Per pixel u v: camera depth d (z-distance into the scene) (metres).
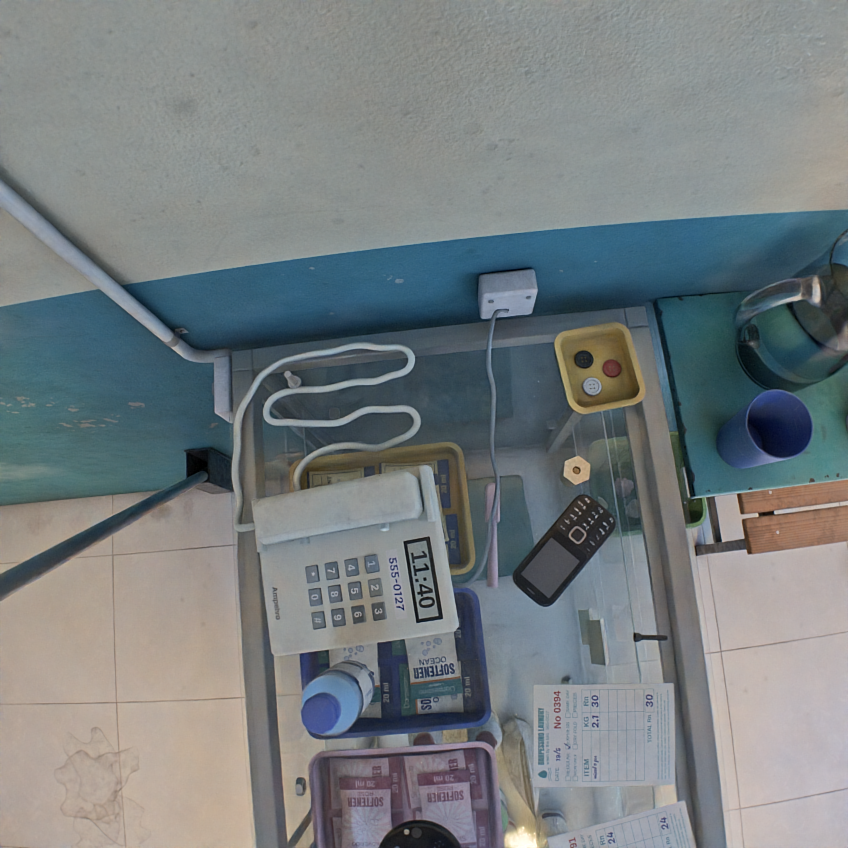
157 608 1.617
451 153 0.456
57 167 0.415
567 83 0.392
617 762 0.607
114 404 0.943
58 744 1.553
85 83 0.346
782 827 1.395
